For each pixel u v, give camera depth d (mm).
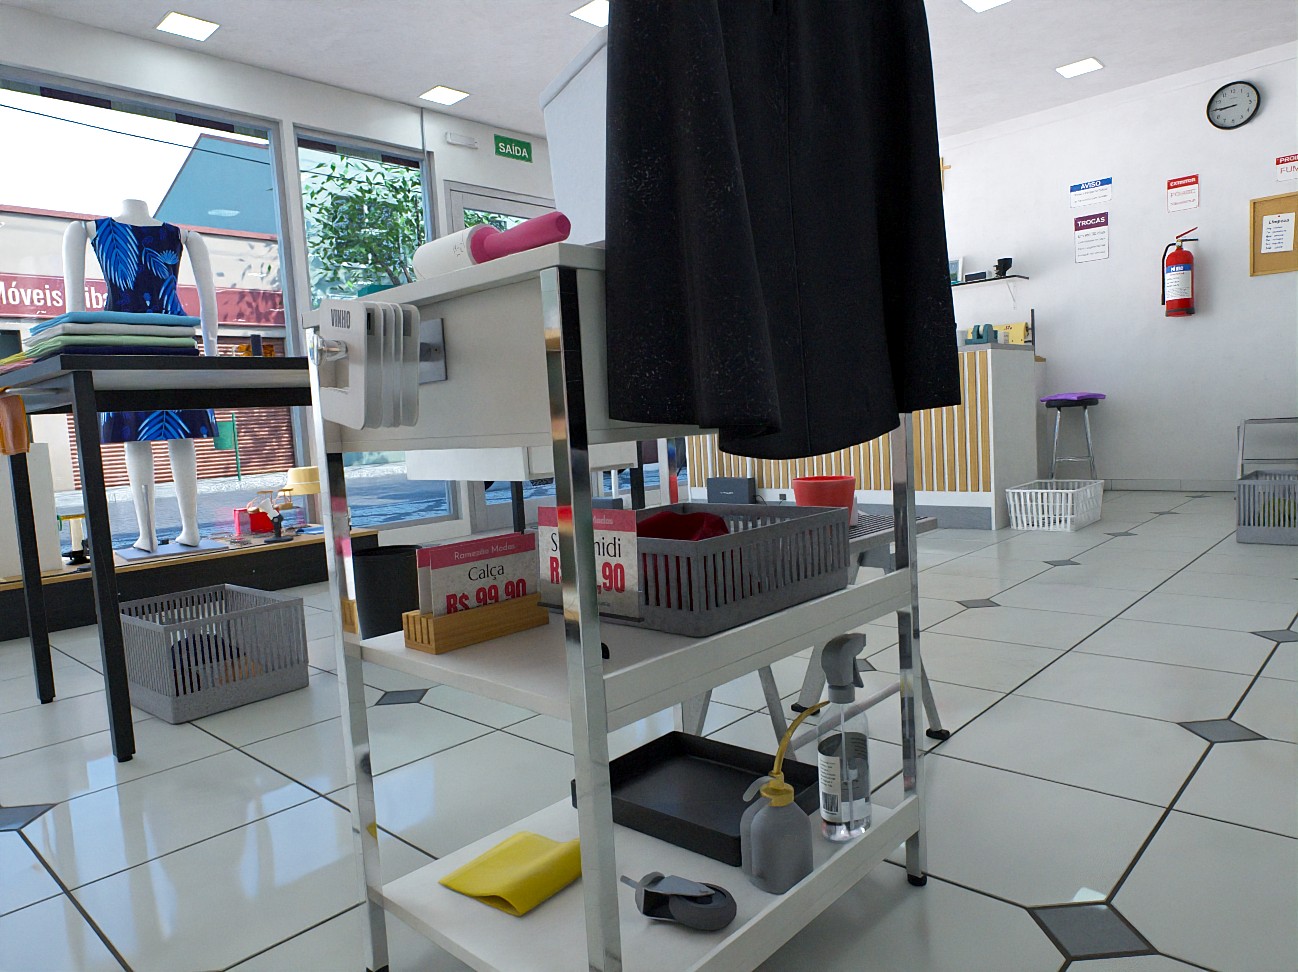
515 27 4072
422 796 1555
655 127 670
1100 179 5523
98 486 1765
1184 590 2775
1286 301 4938
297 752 1809
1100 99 5477
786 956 1039
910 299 900
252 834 1445
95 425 1760
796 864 990
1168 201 5280
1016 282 5945
